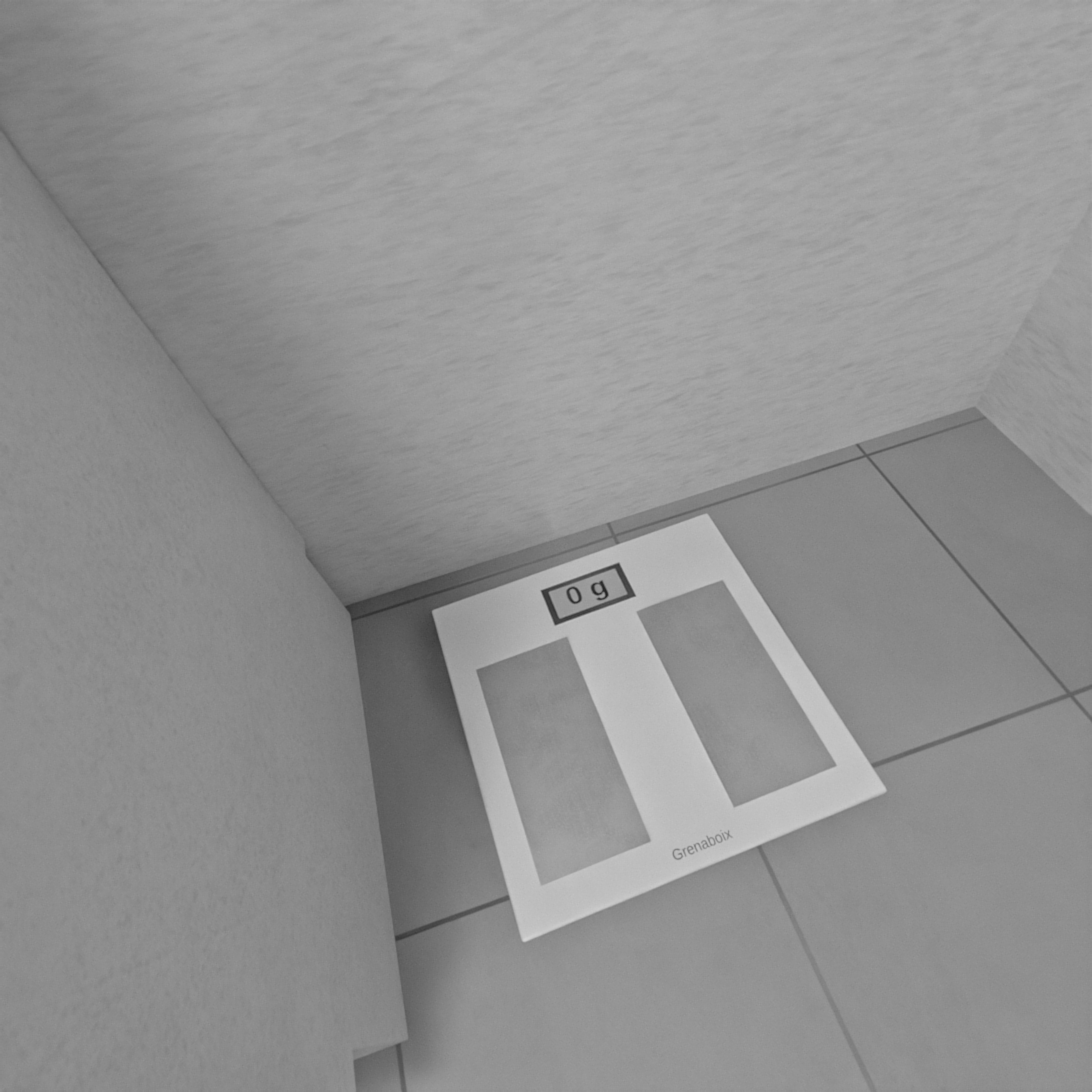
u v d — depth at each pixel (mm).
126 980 215
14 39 282
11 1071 167
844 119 422
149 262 367
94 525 276
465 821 537
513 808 514
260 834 333
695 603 600
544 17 332
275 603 457
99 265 356
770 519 676
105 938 212
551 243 430
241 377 439
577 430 575
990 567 615
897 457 704
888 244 514
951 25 396
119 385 336
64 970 193
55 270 310
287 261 389
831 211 475
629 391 556
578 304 473
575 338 496
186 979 244
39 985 183
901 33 391
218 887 282
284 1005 305
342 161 356
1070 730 523
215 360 424
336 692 542
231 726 339
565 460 601
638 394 562
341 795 477
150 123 318
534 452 580
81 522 268
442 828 536
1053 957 441
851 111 420
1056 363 620
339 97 333
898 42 394
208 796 297
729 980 455
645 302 489
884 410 688
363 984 410
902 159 458
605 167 401
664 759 522
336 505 559
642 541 647
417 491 575
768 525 672
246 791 333
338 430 498
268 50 310
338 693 547
